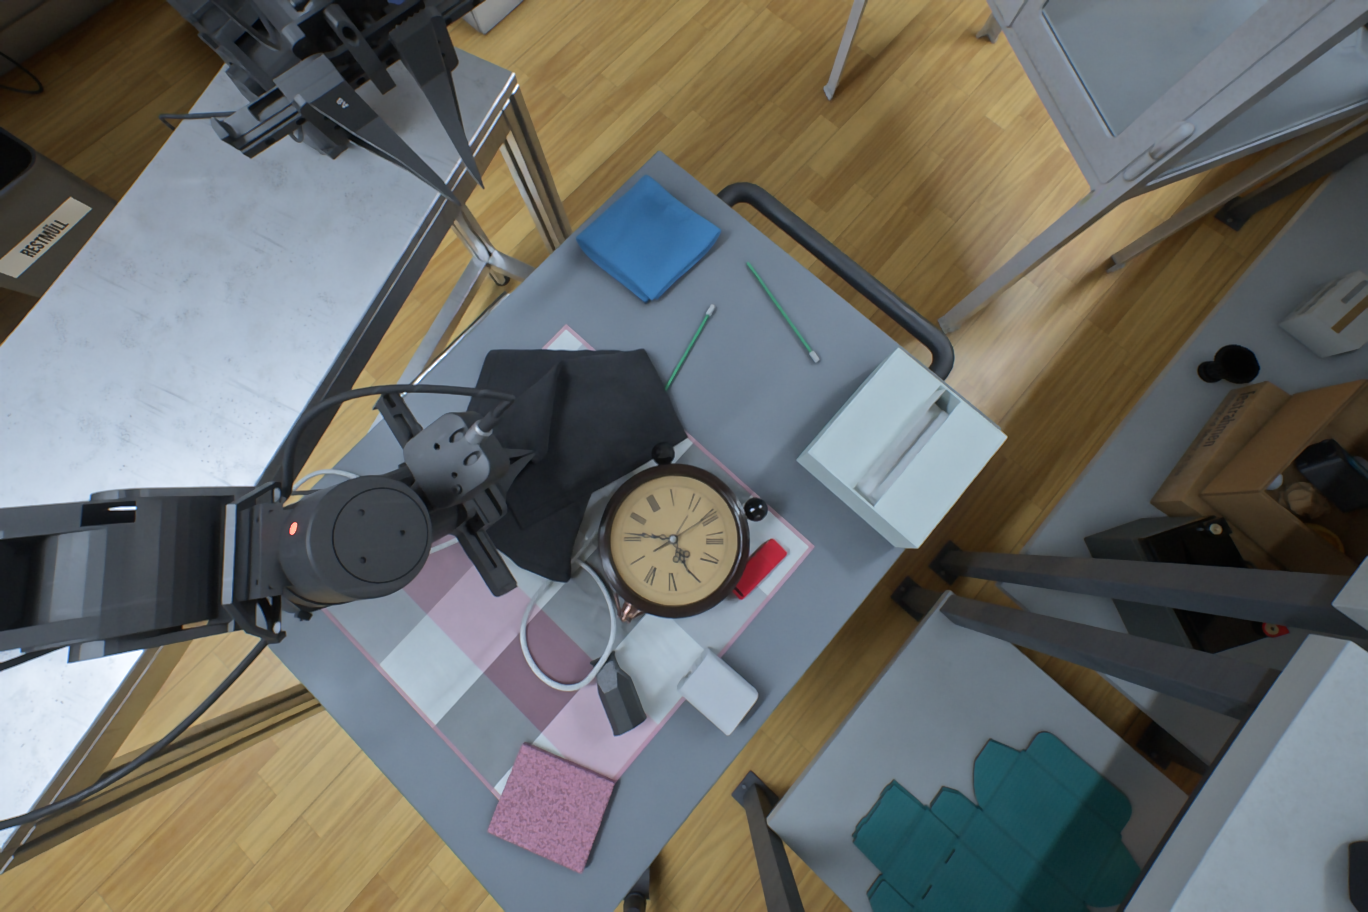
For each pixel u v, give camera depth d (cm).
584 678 49.0
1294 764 43.5
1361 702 44.3
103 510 27.6
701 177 147.6
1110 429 134.9
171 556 26.6
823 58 154.6
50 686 53.0
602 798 46.4
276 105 31.1
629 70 153.9
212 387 58.4
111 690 52.9
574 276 56.3
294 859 117.5
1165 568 70.7
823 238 61.6
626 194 55.8
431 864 117.2
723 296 55.9
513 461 47.2
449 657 49.3
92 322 59.7
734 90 152.7
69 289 60.4
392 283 62.1
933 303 141.0
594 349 54.7
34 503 56.2
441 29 31.0
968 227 145.0
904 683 105.2
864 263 143.0
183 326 59.7
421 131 64.2
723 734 48.3
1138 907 43.3
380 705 48.7
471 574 50.7
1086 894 98.5
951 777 102.2
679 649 49.5
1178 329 139.7
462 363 54.6
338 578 26.7
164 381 58.5
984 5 157.8
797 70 153.9
